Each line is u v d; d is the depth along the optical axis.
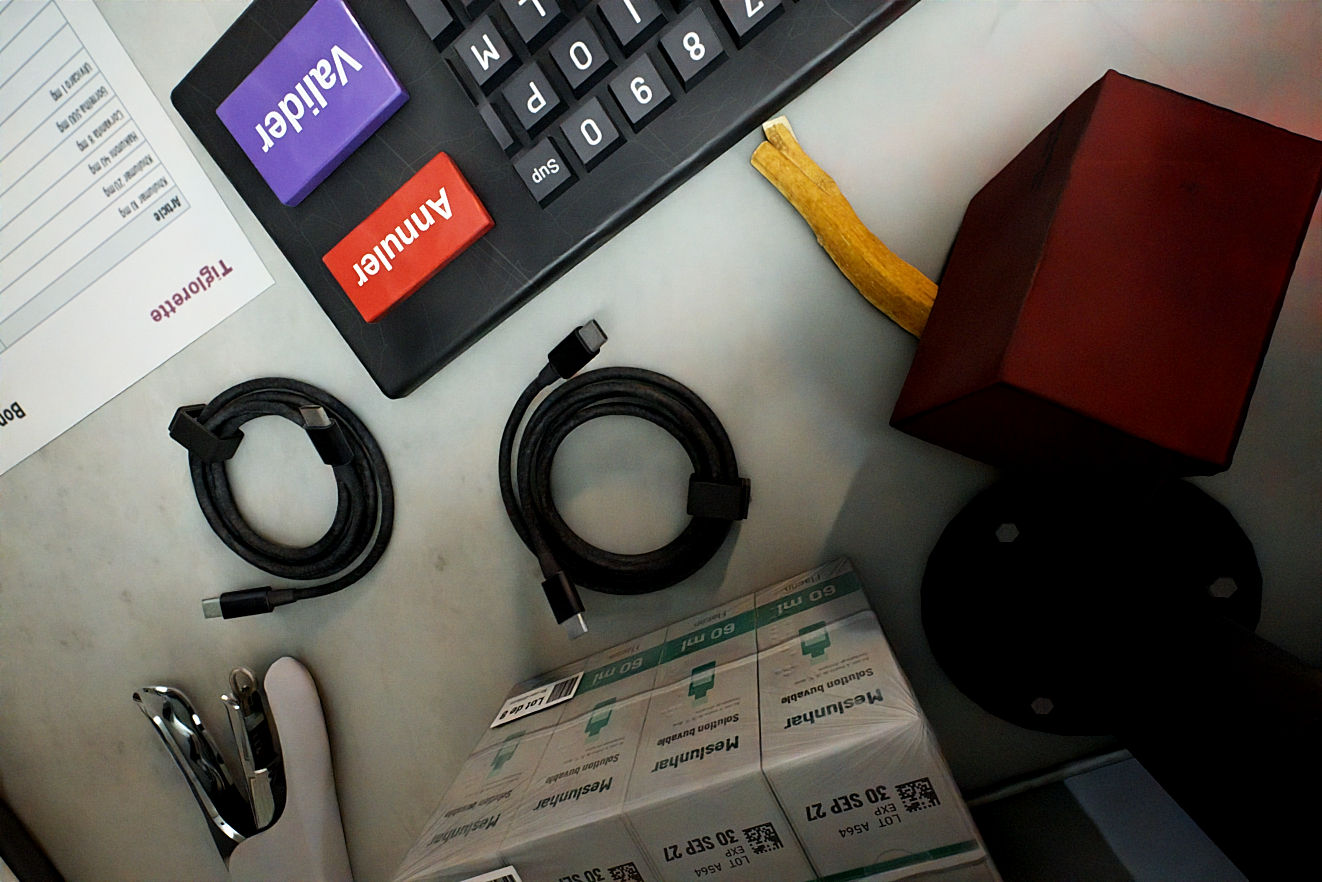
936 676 0.210
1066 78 0.164
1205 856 0.169
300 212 0.193
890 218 0.178
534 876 0.144
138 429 0.237
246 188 0.194
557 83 0.172
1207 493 0.183
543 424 0.200
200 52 0.198
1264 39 0.156
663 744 0.152
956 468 0.192
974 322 0.136
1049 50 0.163
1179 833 0.176
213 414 0.224
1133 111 0.121
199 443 0.219
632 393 0.193
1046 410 0.118
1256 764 0.109
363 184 0.188
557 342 0.202
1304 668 0.122
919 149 0.173
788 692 0.148
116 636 0.264
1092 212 0.119
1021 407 0.121
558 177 0.174
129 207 0.214
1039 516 0.184
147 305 0.222
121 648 0.265
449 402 0.214
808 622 0.175
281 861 0.255
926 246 0.178
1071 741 0.208
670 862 0.136
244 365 0.223
